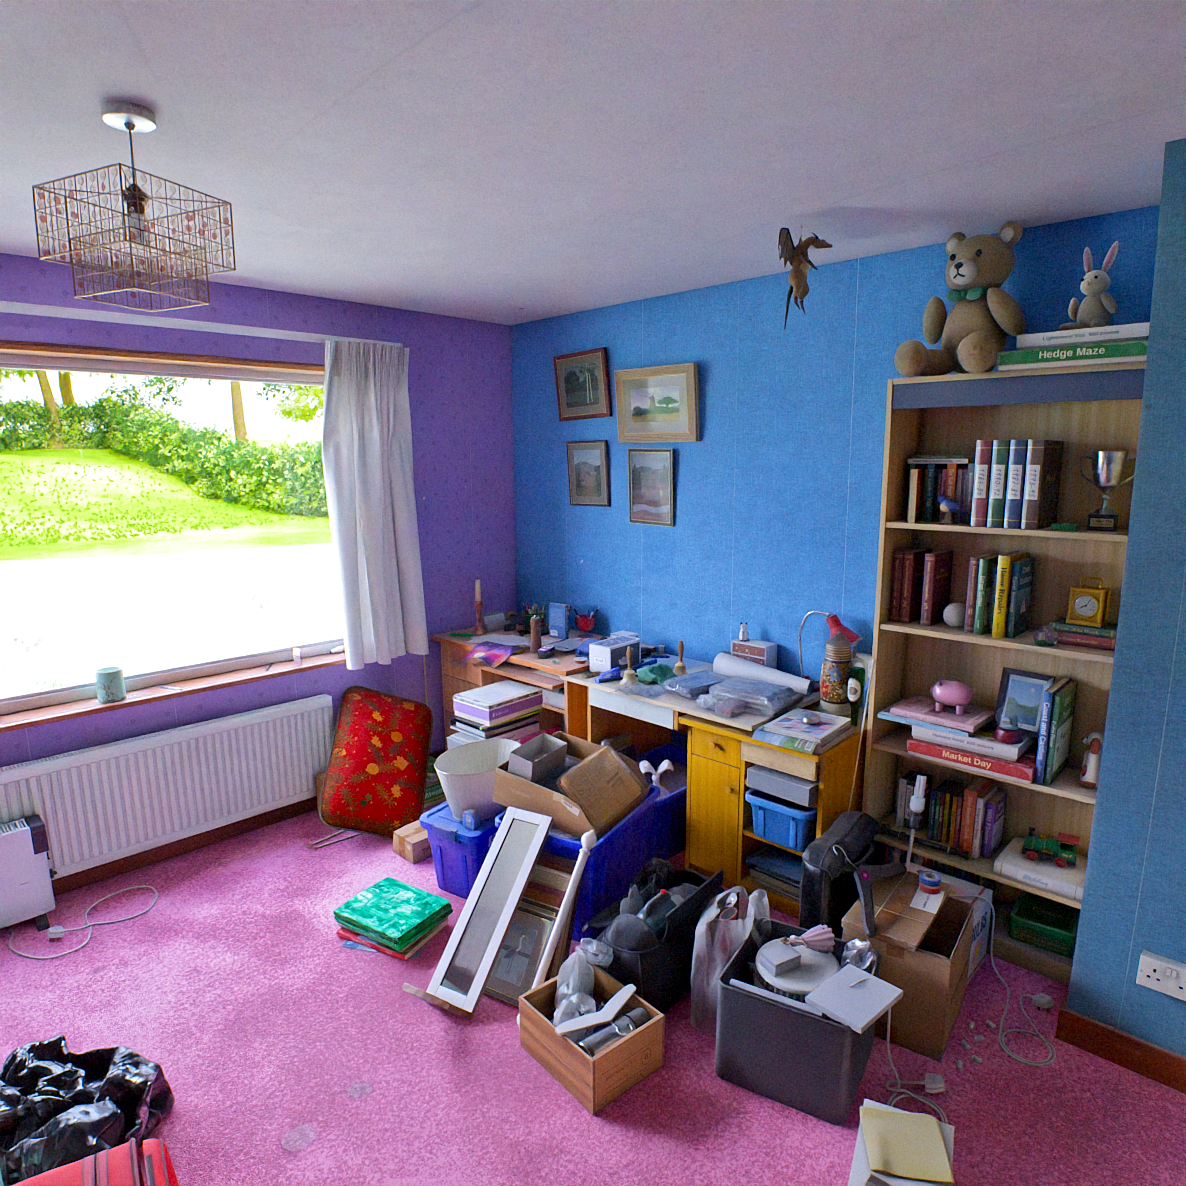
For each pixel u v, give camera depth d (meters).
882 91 1.532
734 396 3.283
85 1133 1.652
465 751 3.123
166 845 3.221
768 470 3.216
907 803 2.834
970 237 2.378
